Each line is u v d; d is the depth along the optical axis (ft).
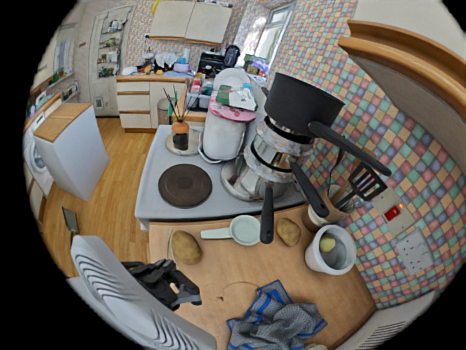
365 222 1.108
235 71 2.894
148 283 0.198
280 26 4.024
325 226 1.112
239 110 1.575
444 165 0.451
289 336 0.307
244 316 0.509
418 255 0.402
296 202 1.667
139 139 5.175
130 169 3.905
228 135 1.593
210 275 0.763
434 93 0.182
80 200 1.869
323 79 1.718
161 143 1.740
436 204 0.461
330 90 1.628
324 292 0.762
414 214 0.647
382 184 0.656
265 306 0.607
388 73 0.350
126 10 2.237
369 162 0.455
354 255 0.875
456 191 0.285
